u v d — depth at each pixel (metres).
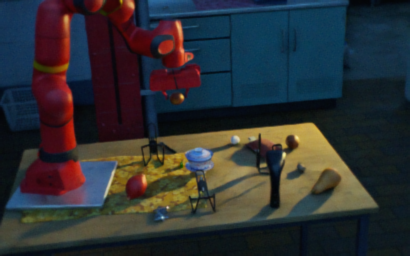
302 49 4.531
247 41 4.449
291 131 2.472
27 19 4.772
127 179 2.148
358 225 1.969
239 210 1.925
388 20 7.322
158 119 4.671
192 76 2.342
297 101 4.770
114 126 3.979
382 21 7.290
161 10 4.398
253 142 2.315
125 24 2.189
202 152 2.130
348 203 1.936
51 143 1.995
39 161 2.049
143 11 3.757
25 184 2.074
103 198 2.000
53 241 1.808
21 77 4.946
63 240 1.811
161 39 2.180
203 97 4.575
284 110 4.785
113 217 1.918
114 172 2.194
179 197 2.015
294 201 1.961
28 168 2.073
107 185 2.081
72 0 1.861
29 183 2.062
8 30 4.785
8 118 4.586
